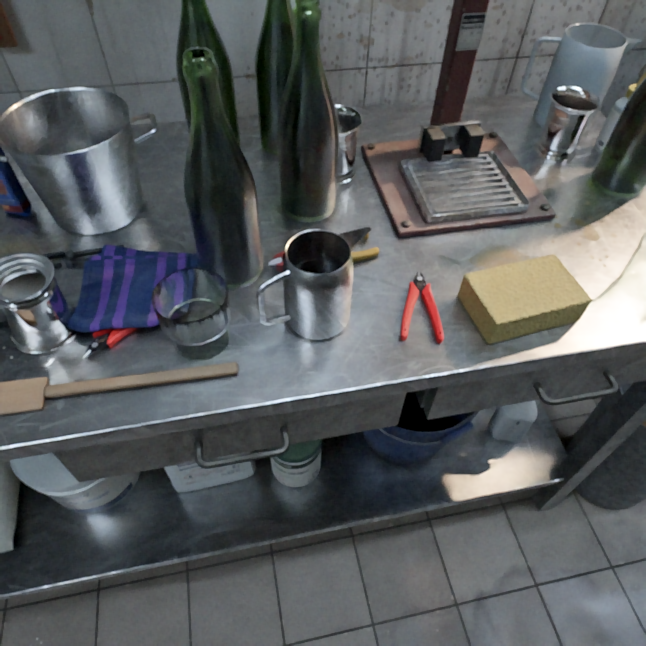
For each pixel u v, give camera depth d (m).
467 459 1.274
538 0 0.965
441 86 0.831
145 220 0.805
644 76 0.861
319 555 1.313
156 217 0.810
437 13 0.945
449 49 0.784
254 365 0.645
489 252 0.787
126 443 0.635
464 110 1.042
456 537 1.353
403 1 0.917
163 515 1.164
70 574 1.082
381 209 0.841
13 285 0.597
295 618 1.224
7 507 1.108
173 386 0.623
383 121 1.006
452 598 1.263
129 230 0.790
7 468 1.154
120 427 0.588
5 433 0.577
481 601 1.261
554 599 1.269
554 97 0.906
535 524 1.381
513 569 1.309
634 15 1.028
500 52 1.028
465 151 0.871
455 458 1.274
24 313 0.590
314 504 1.192
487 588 1.279
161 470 1.229
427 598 1.261
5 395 0.599
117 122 0.777
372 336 0.680
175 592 1.249
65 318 0.641
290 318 0.659
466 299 0.704
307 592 1.259
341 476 1.235
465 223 0.809
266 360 0.651
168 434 0.640
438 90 0.844
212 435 0.665
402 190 0.855
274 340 0.670
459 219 0.811
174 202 0.834
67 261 0.727
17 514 1.154
